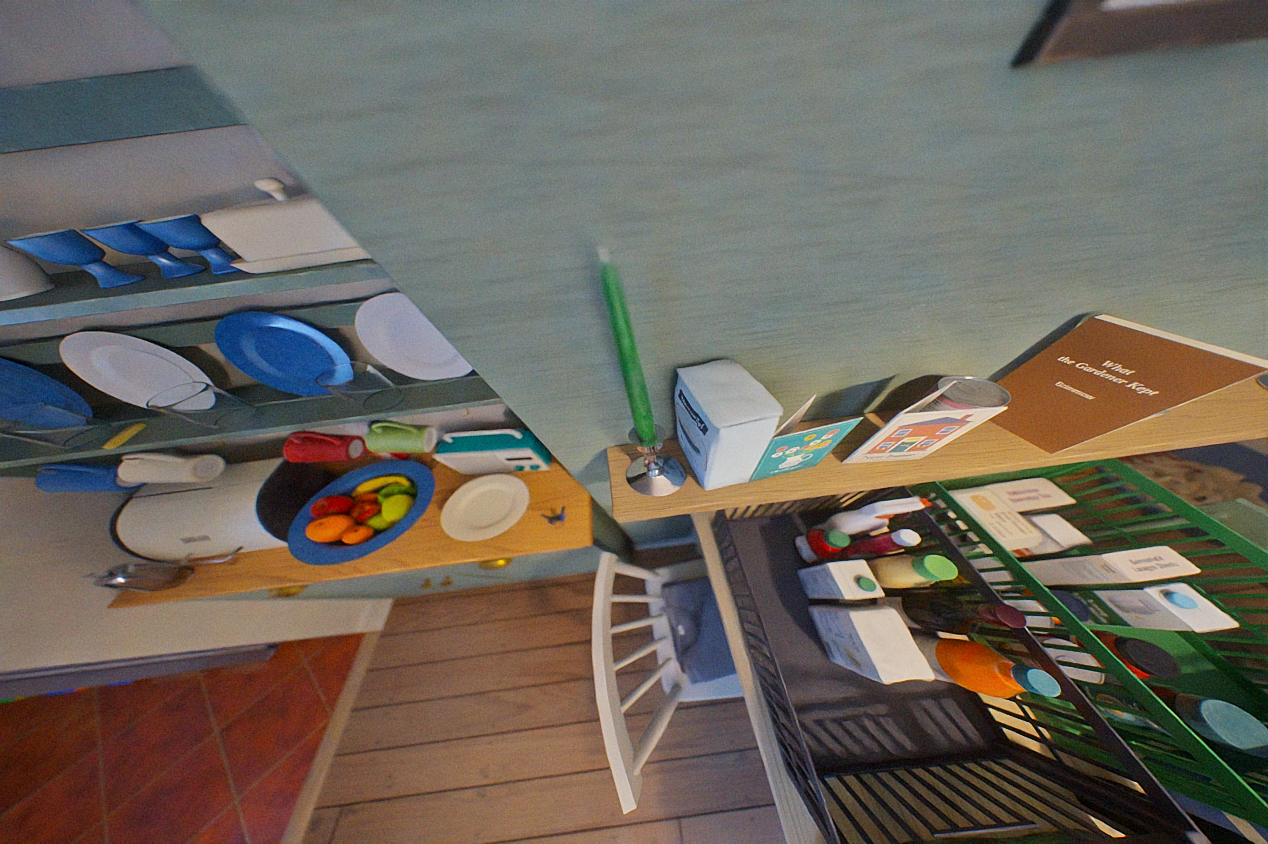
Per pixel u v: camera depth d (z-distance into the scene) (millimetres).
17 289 351
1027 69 167
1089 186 226
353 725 1102
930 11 146
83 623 678
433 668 1199
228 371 641
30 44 287
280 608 1011
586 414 413
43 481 597
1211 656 547
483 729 1065
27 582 629
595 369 337
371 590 1077
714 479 384
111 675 894
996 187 219
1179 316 377
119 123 317
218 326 515
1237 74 180
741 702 1057
